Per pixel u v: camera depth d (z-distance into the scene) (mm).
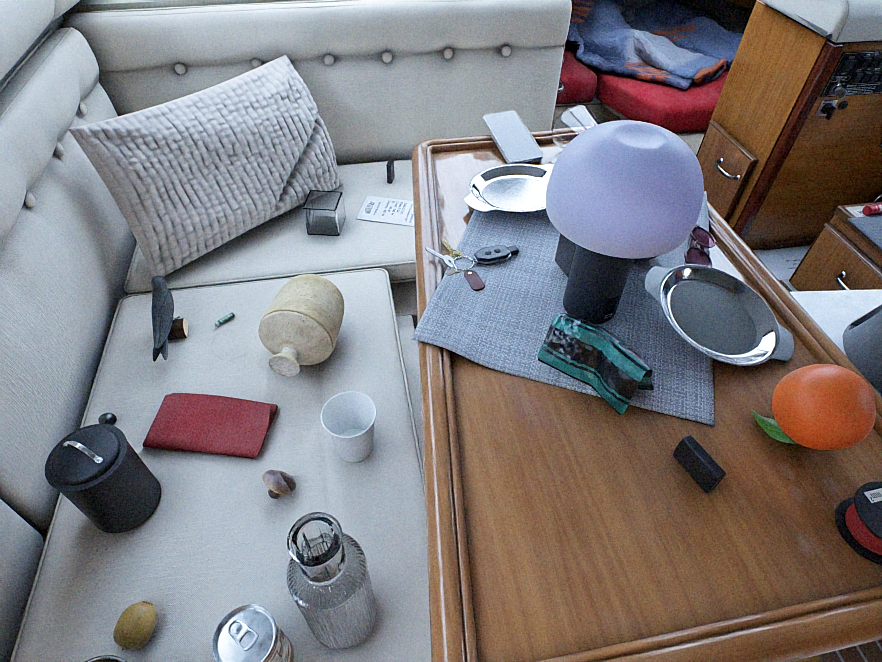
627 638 509
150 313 1140
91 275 1093
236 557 800
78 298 1031
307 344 970
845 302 1076
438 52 1443
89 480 724
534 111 1578
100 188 1184
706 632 502
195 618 744
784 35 1464
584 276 732
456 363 733
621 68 2144
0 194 837
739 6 2484
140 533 823
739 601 532
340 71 1413
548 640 507
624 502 602
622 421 674
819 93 1413
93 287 1097
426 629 742
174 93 1369
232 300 1173
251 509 850
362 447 877
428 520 581
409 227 1352
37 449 865
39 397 878
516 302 813
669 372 726
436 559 546
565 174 628
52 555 803
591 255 704
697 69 2070
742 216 1713
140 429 947
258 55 1349
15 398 822
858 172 1643
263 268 1246
